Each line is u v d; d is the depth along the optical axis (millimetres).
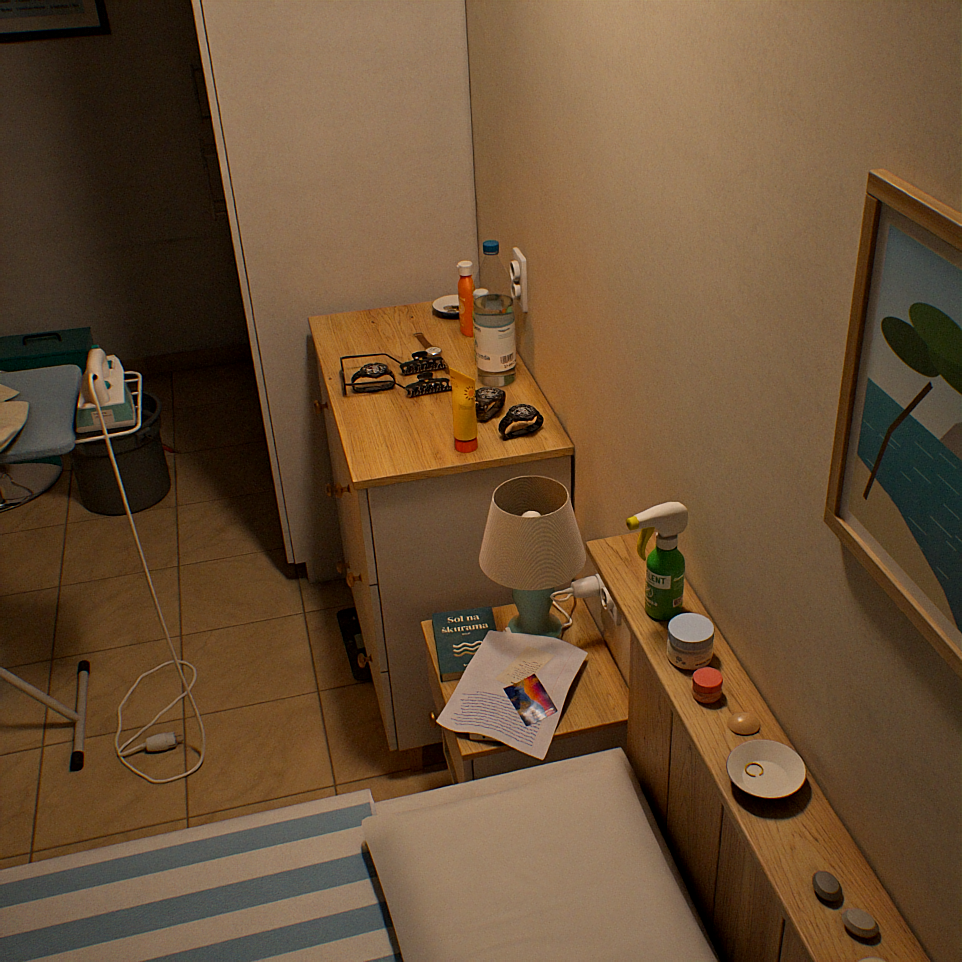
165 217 4225
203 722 2907
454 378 2296
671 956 1614
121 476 3614
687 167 1556
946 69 977
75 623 3242
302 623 3227
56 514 3702
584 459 2317
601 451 2189
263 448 4028
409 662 2550
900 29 1031
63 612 3283
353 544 2727
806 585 1411
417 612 2484
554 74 2080
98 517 3684
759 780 1459
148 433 3584
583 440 2301
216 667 3080
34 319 4283
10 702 2978
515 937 1644
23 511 3719
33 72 3862
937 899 1225
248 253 2824
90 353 2413
